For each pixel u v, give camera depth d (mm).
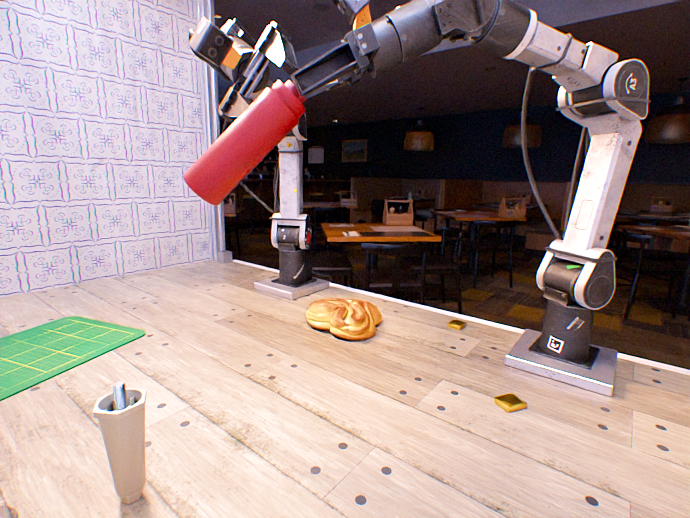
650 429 458
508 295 3831
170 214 1180
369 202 8299
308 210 9589
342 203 5532
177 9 1108
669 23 3372
